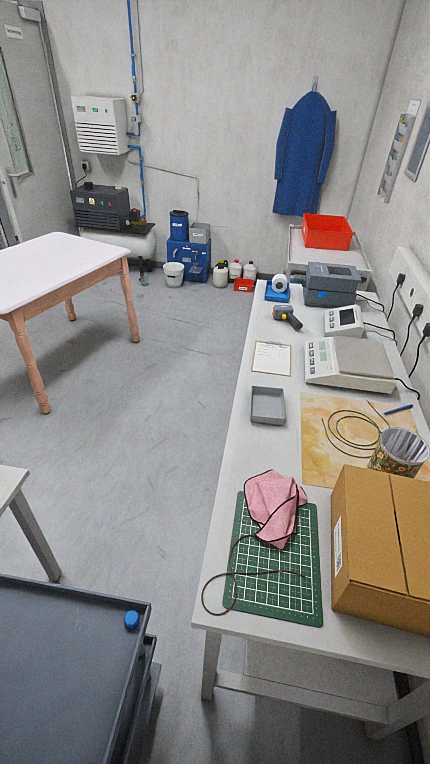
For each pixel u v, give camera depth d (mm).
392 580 727
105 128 3296
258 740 1270
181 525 1854
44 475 2046
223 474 1080
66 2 3053
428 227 1731
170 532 1823
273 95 3198
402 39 2666
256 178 3610
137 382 2702
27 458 2129
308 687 1187
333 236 2472
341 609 800
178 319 3437
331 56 2990
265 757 1240
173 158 3620
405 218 2055
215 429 2375
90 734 795
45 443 2221
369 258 2676
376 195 2738
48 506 1902
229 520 968
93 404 2501
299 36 2949
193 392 2645
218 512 985
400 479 916
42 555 1468
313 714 1328
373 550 772
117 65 3247
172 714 1310
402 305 1911
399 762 1249
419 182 1927
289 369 1489
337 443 1194
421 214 1837
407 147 2200
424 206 1815
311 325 1779
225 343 3161
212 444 2276
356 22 2853
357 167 3423
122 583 1632
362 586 720
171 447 2242
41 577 1637
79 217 3691
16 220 3201
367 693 1184
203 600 818
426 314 1472
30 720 808
